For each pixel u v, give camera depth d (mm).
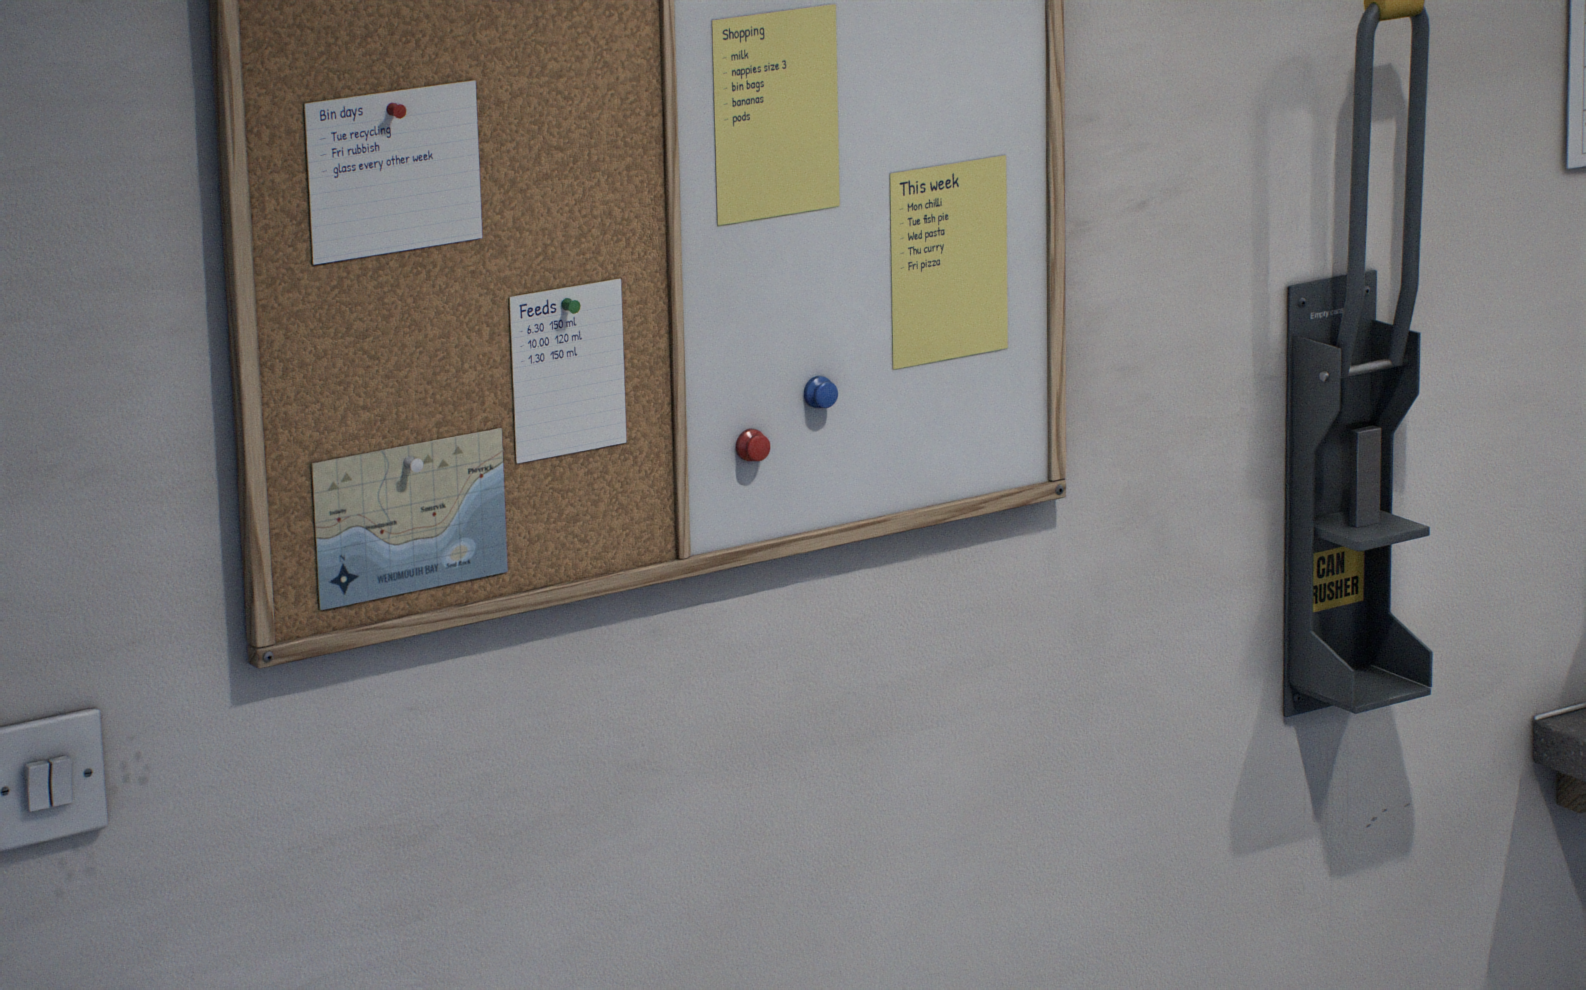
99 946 2979
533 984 3189
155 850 2987
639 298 3089
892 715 3319
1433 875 3684
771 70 3107
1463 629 3638
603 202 3054
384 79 2935
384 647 3052
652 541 3142
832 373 3198
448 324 3006
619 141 3050
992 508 3304
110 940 2983
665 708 3199
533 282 3037
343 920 3085
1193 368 3409
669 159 3071
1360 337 3492
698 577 3189
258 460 2941
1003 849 3412
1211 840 3533
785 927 3308
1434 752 3652
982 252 3249
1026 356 3296
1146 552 3425
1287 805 3571
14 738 2898
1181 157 3354
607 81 3033
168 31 2853
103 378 2884
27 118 2812
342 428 2978
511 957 3173
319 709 3034
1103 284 3340
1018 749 3397
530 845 3160
